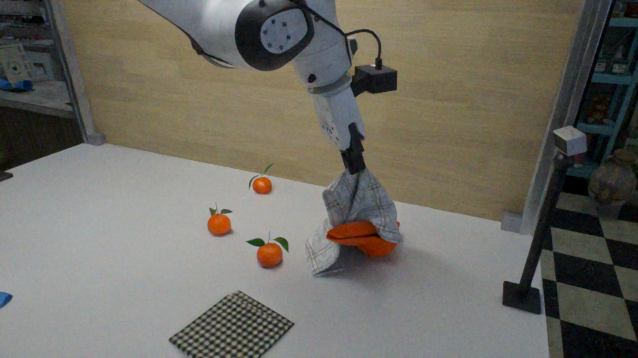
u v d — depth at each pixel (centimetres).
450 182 97.0
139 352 61.1
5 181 114.4
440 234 90.9
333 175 109.8
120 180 115.4
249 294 72.8
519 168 89.1
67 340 63.1
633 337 179.2
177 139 128.1
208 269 79.2
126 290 73.6
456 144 92.5
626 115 293.3
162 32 113.0
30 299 71.3
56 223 94.3
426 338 63.9
